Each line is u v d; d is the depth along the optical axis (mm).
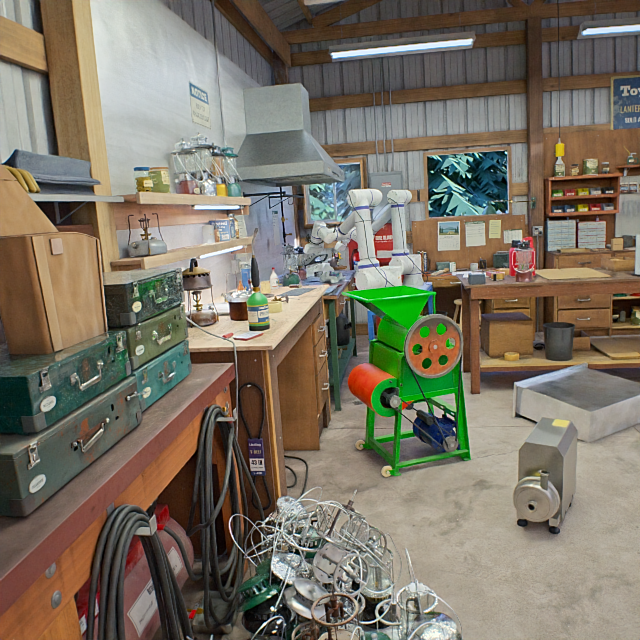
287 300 3312
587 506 2746
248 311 2579
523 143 6267
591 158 5934
